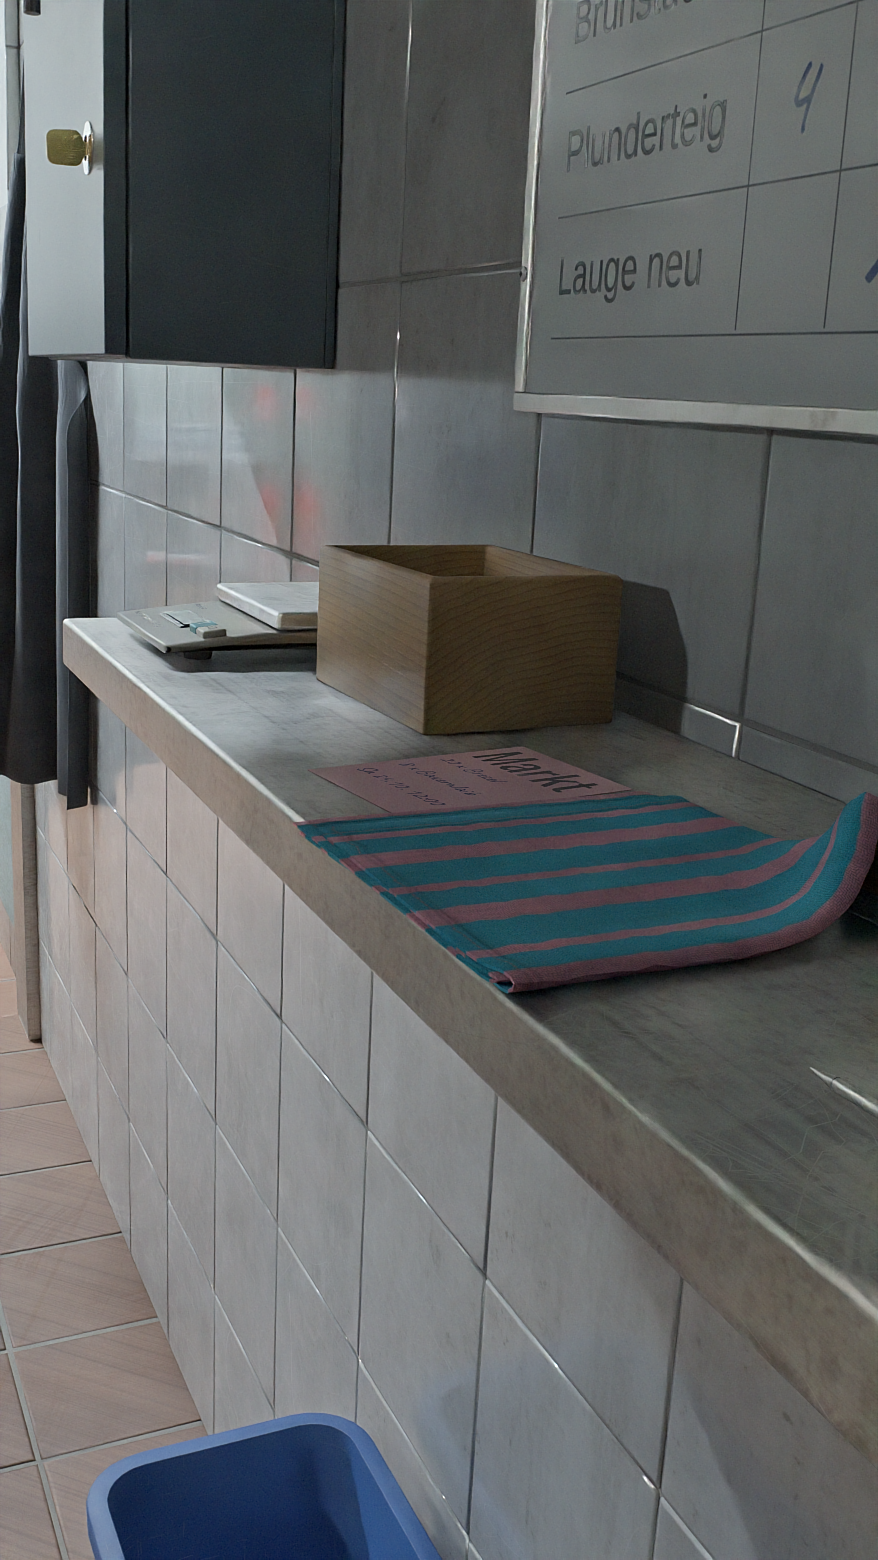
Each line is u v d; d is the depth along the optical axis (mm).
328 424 1074
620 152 674
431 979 414
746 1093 325
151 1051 1760
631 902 432
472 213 839
